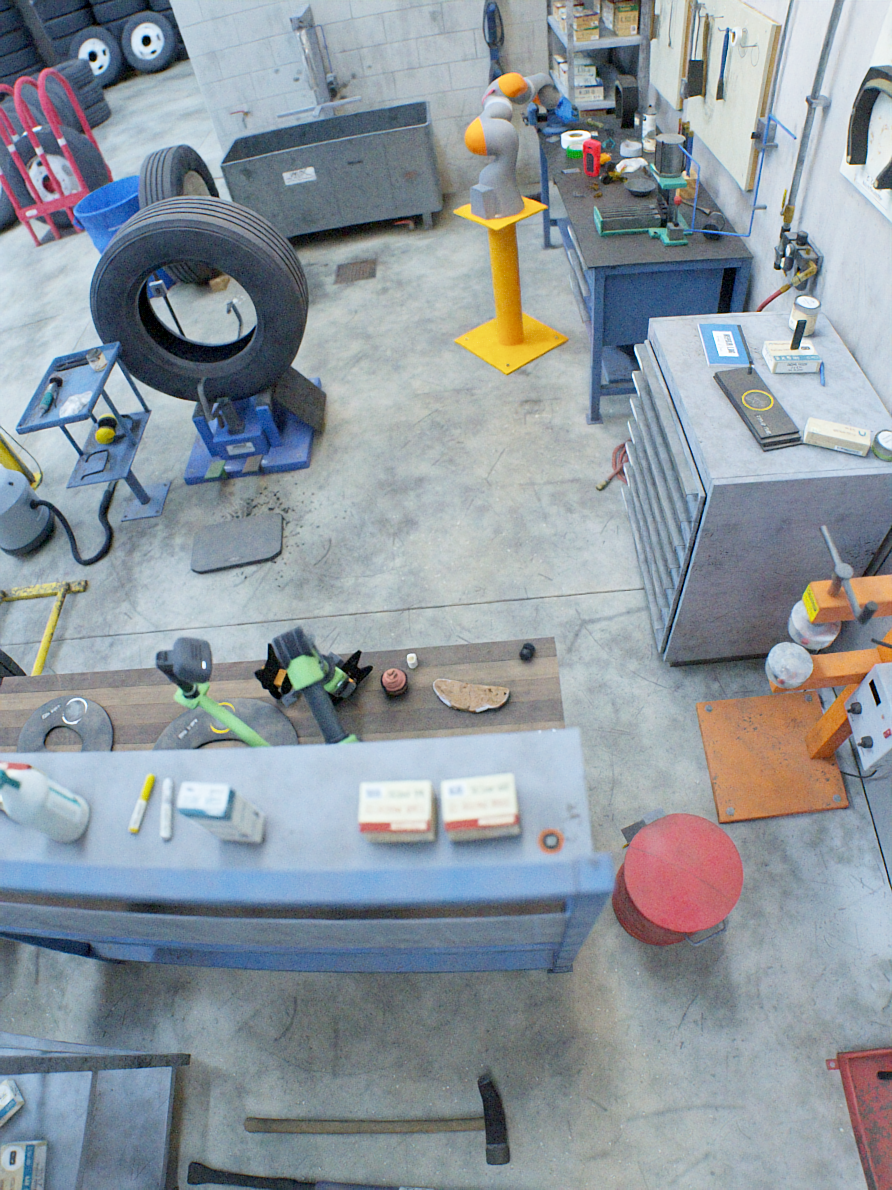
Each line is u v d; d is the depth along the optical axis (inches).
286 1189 65.71
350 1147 68.91
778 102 79.89
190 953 76.49
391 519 121.66
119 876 32.15
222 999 80.64
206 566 120.90
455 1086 71.41
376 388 143.56
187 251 100.53
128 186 175.70
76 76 316.62
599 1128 66.42
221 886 31.22
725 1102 65.57
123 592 122.62
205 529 126.19
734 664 95.73
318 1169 67.88
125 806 43.69
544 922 39.38
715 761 87.23
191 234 98.10
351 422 138.47
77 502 139.86
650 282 104.40
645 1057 69.89
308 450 132.66
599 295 104.66
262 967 74.58
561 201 182.43
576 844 38.06
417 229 183.82
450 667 64.69
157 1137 68.16
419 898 29.65
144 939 55.82
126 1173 66.19
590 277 106.30
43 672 115.24
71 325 189.13
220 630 113.96
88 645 116.95
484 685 62.43
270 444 134.91
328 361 152.23
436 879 30.02
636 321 110.94
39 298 207.01
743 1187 60.62
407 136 157.71
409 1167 66.93
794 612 58.85
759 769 85.48
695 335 78.53
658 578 89.02
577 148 126.22
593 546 111.47
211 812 36.38
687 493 68.55
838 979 70.33
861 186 64.32
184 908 55.31
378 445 133.17
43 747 66.30
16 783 36.53
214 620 115.37
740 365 74.01
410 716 62.50
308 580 116.90
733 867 65.08
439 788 41.31
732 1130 63.84
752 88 83.58
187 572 122.63
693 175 107.26
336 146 159.57
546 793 40.06
